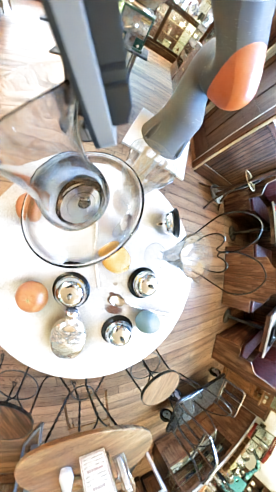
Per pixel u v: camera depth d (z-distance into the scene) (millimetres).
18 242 211
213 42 133
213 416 1429
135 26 222
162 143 451
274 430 830
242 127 884
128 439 267
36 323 215
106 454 215
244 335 1541
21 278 210
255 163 1172
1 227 194
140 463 929
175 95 300
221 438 1041
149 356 1142
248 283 1413
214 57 147
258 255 1430
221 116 1191
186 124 360
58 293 211
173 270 383
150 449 1043
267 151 950
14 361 611
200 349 1509
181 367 1343
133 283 303
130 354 306
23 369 631
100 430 240
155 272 354
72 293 219
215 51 133
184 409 909
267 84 602
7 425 241
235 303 1527
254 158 1105
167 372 698
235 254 1643
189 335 1406
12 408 282
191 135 418
